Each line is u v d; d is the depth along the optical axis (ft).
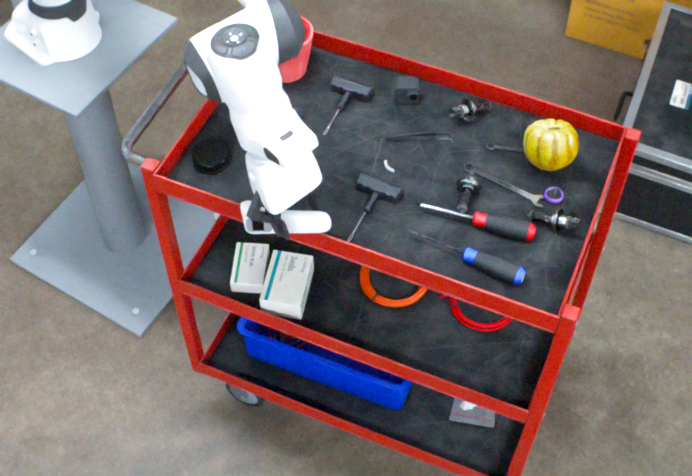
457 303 6.464
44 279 8.560
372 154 5.861
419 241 5.487
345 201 5.655
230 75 4.408
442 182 5.732
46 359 8.133
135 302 8.417
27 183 9.259
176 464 7.584
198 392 7.956
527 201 5.647
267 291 6.363
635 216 8.824
